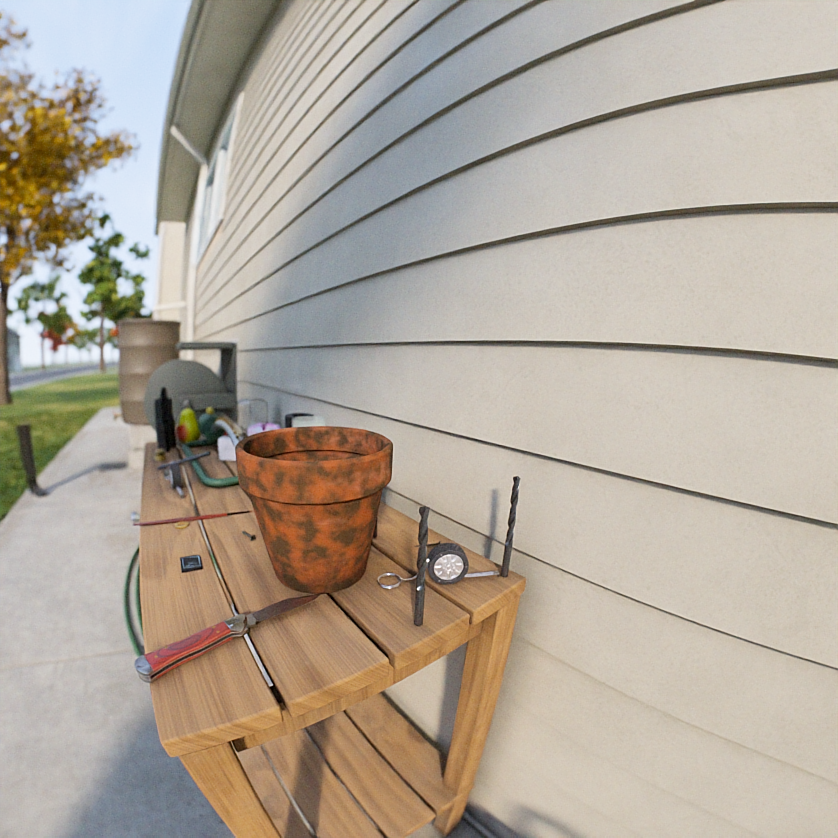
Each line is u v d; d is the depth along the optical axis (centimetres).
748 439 20.5
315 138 75.9
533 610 37.1
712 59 15.8
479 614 30.7
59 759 38.5
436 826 45.0
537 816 34.2
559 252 32.5
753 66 13.4
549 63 28.6
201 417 82.0
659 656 25.2
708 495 23.3
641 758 24.2
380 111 54.0
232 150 168.4
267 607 28.1
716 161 19.0
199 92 198.3
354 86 59.7
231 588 31.1
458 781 39.4
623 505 29.3
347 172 62.7
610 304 28.9
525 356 37.1
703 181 20.3
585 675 31.6
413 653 25.8
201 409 133.8
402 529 46.9
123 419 248.4
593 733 29.4
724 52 14.8
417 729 57.7
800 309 16.3
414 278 50.2
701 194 20.7
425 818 35.7
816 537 15.8
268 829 18.5
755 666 17.9
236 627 24.4
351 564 32.6
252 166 126.5
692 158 20.5
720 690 19.8
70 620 85.7
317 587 31.6
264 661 22.8
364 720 56.2
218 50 157.3
